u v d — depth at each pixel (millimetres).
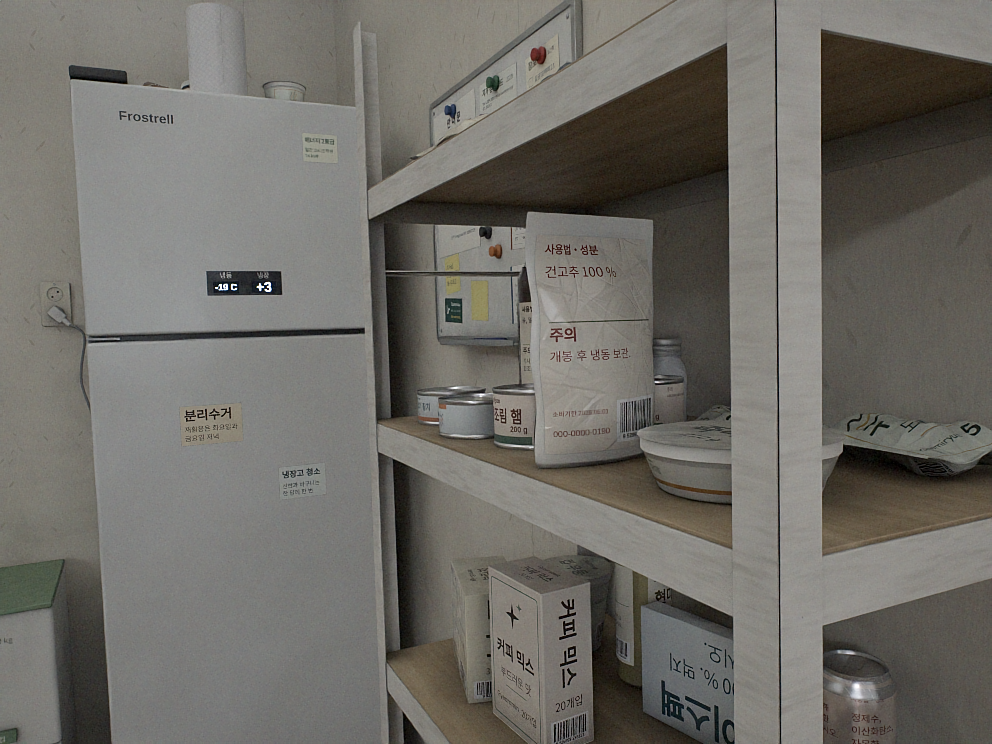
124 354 1473
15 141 1976
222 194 1538
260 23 2228
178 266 1508
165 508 1517
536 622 735
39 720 1697
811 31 350
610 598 1112
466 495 1582
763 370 357
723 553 391
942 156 627
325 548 1663
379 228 961
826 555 373
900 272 667
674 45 404
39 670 1693
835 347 732
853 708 628
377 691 1730
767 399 355
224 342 1552
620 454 618
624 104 569
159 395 1503
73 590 2079
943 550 412
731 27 363
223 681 1580
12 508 2008
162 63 2119
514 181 862
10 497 2005
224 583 1573
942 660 651
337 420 1662
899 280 668
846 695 630
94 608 2104
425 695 869
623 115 599
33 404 2019
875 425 564
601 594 958
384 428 914
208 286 1534
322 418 1647
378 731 1735
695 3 387
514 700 781
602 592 958
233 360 1561
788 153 347
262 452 1595
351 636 1697
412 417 974
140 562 1501
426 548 1824
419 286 1769
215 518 1559
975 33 405
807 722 368
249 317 1572
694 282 910
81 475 2075
